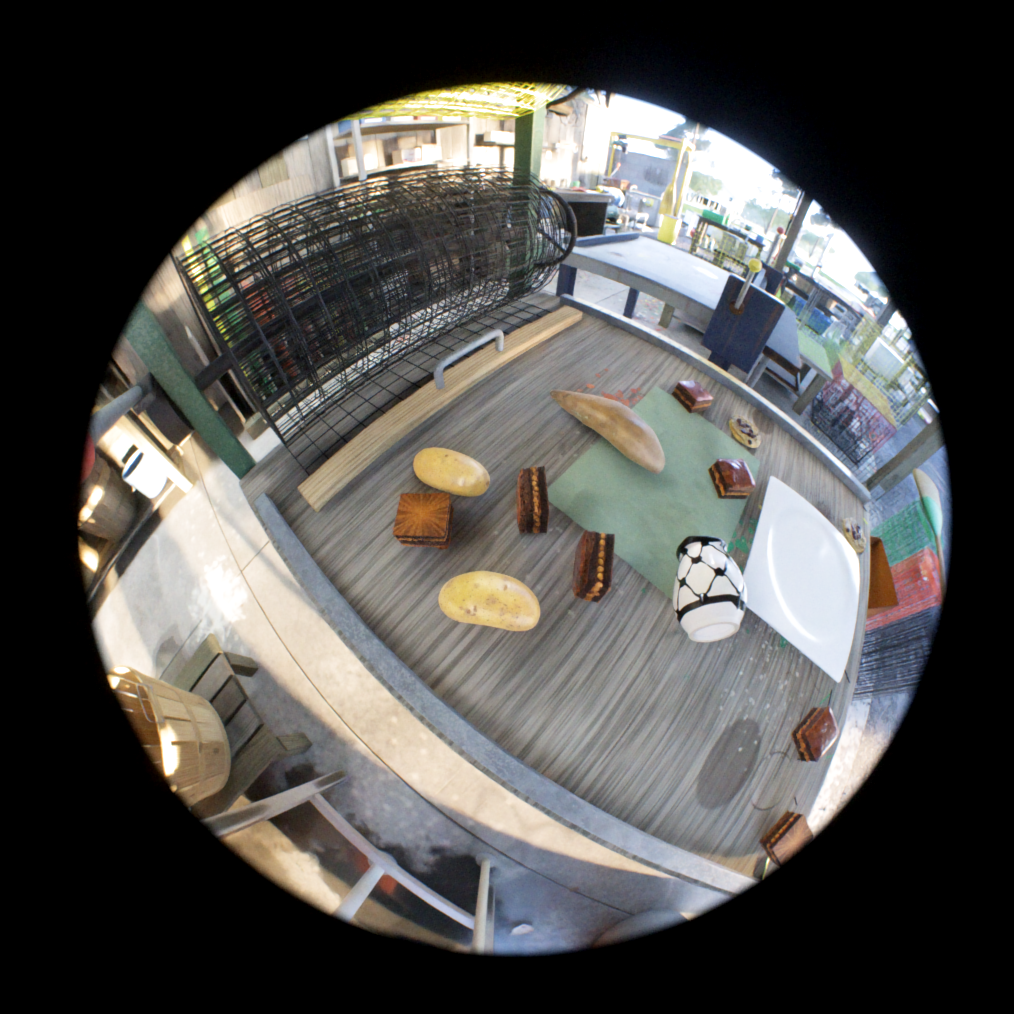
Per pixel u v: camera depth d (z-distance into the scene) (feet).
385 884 1.914
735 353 2.169
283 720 2.817
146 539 3.738
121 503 3.147
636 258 2.712
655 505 1.342
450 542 1.215
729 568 0.917
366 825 2.321
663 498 1.361
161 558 3.605
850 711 2.772
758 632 1.075
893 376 8.510
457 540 1.240
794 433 1.660
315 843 2.062
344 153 3.352
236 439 1.259
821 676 0.945
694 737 0.890
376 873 1.790
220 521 4.051
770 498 1.344
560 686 0.998
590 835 0.726
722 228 11.058
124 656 2.611
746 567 1.169
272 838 1.952
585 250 2.557
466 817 2.509
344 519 1.262
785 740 0.833
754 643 1.053
